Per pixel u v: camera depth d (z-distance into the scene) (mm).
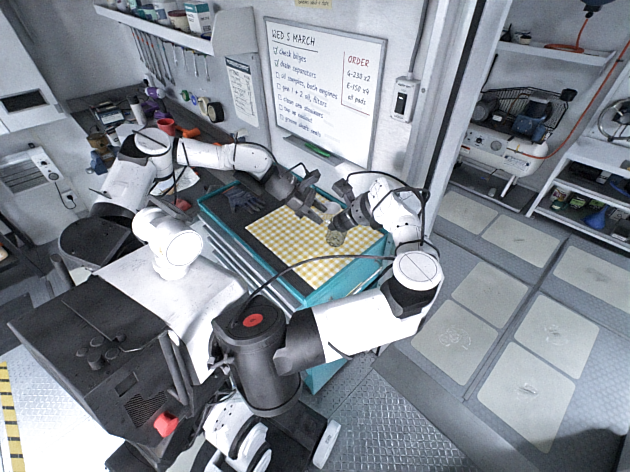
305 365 443
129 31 2224
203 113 1772
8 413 1632
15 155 2189
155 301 482
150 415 479
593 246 2446
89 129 2116
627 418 1569
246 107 1492
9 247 2062
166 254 450
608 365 1765
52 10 2007
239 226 1236
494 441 1504
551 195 2696
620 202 2195
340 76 981
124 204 654
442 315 2016
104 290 492
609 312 2014
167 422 488
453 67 723
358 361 1806
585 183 2392
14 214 2417
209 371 507
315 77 1065
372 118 970
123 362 397
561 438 1511
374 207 659
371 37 830
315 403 1645
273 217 1272
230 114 1656
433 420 1575
